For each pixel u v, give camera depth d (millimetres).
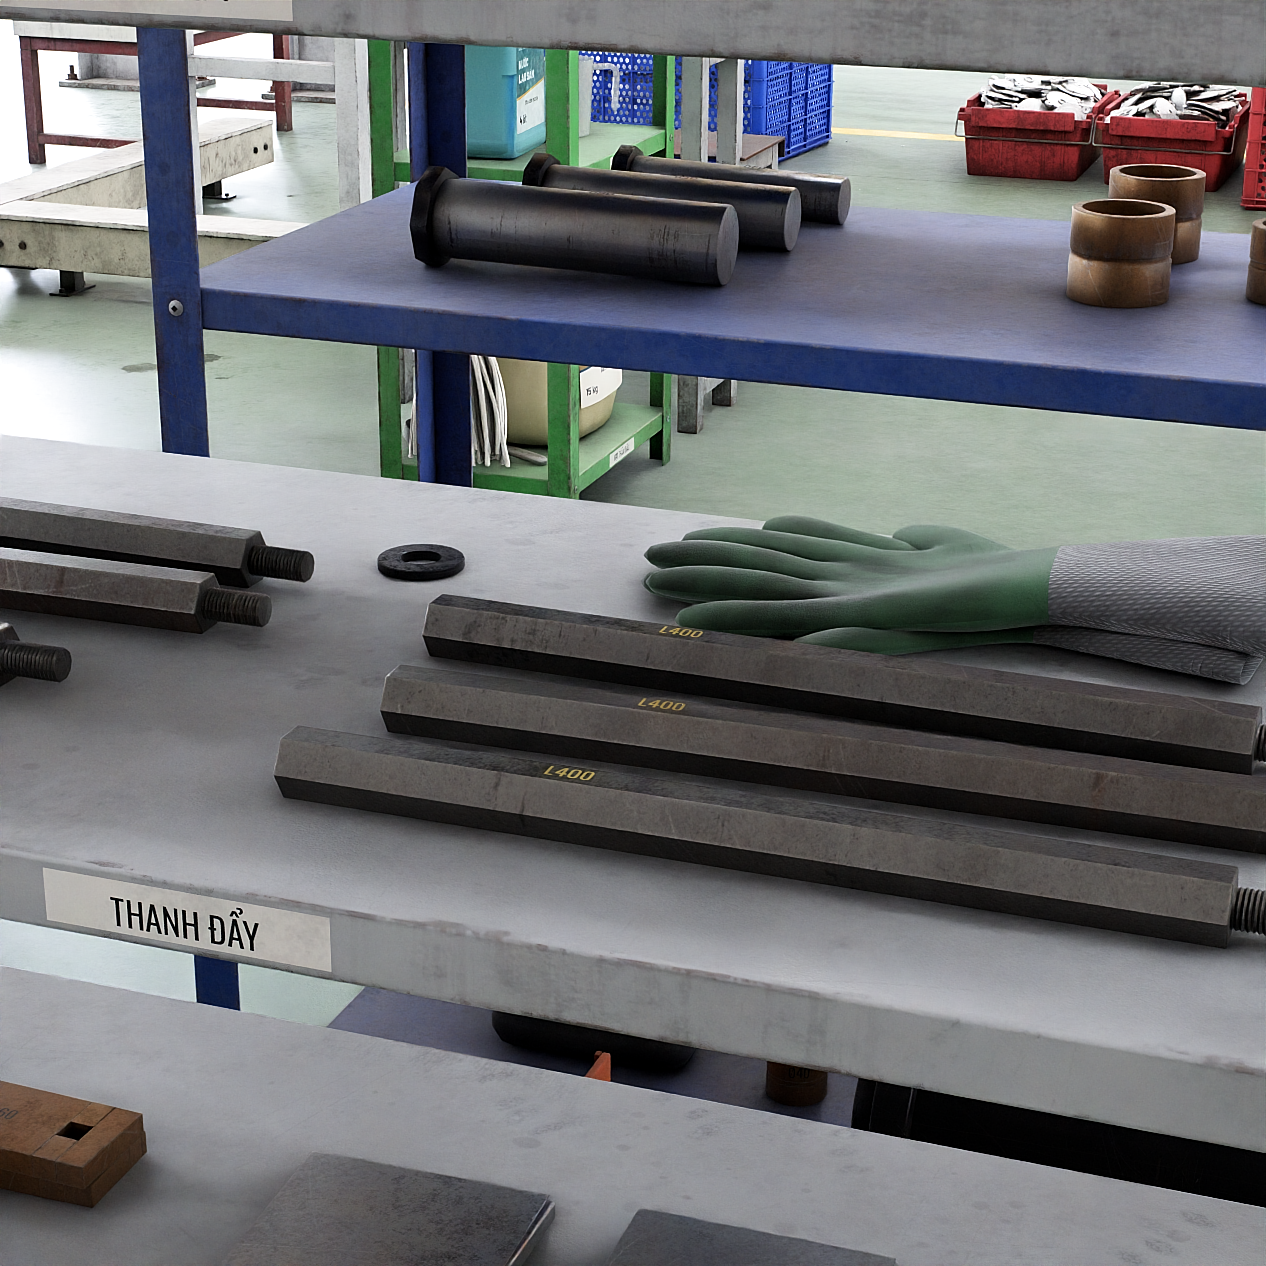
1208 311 1801
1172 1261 1321
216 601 1162
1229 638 1104
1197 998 846
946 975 860
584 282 1879
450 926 894
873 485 4399
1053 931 891
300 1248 1306
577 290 1853
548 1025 2253
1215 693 1106
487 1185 1362
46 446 1460
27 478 1400
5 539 1265
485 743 1045
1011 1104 839
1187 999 845
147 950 2751
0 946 2758
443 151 2288
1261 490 4385
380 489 1384
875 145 7768
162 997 1583
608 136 4223
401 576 1241
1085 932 891
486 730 1037
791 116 7468
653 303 1815
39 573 1184
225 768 1022
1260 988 853
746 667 1082
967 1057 838
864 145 7767
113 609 1174
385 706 1048
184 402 1887
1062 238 2044
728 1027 866
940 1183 1389
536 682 1045
